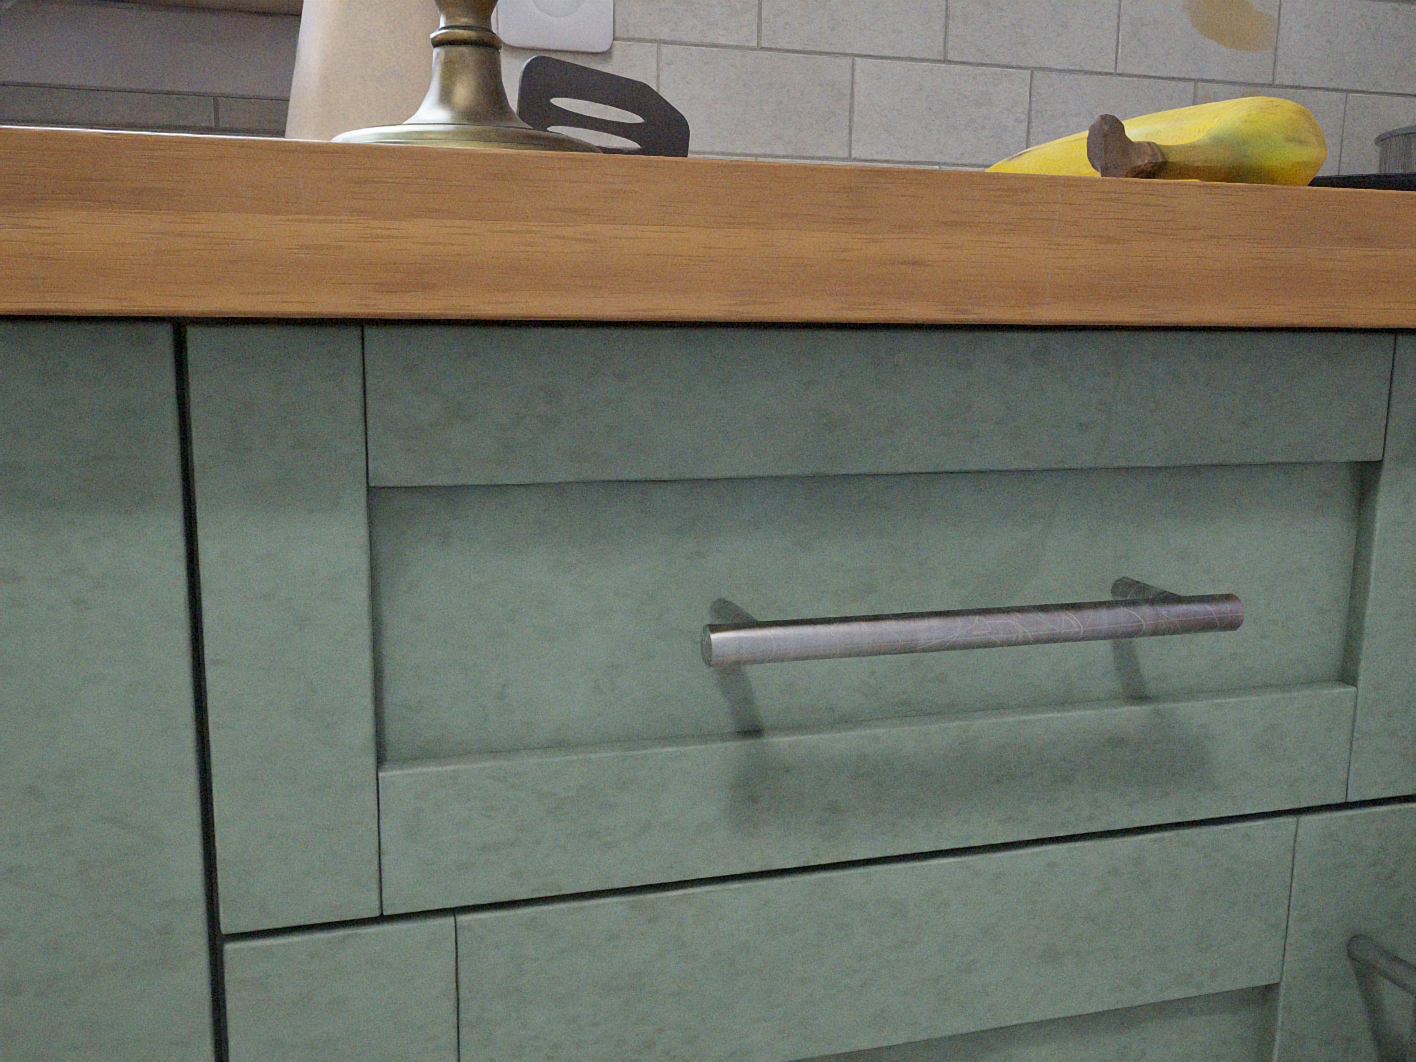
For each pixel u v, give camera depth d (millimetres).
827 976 374
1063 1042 413
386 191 274
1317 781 414
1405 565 408
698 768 351
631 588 345
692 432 334
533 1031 351
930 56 944
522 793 338
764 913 365
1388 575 407
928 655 374
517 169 281
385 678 331
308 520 311
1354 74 1049
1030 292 321
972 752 375
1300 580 407
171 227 264
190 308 267
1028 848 388
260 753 317
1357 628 412
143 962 318
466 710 338
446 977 341
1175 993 412
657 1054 363
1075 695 391
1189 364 373
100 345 291
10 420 288
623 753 345
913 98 946
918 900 379
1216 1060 433
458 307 283
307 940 329
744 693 360
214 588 307
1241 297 339
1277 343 380
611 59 880
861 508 360
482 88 342
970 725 373
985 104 963
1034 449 363
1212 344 374
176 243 264
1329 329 408
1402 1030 443
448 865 336
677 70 894
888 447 351
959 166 967
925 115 951
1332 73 1043
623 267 291
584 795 343
